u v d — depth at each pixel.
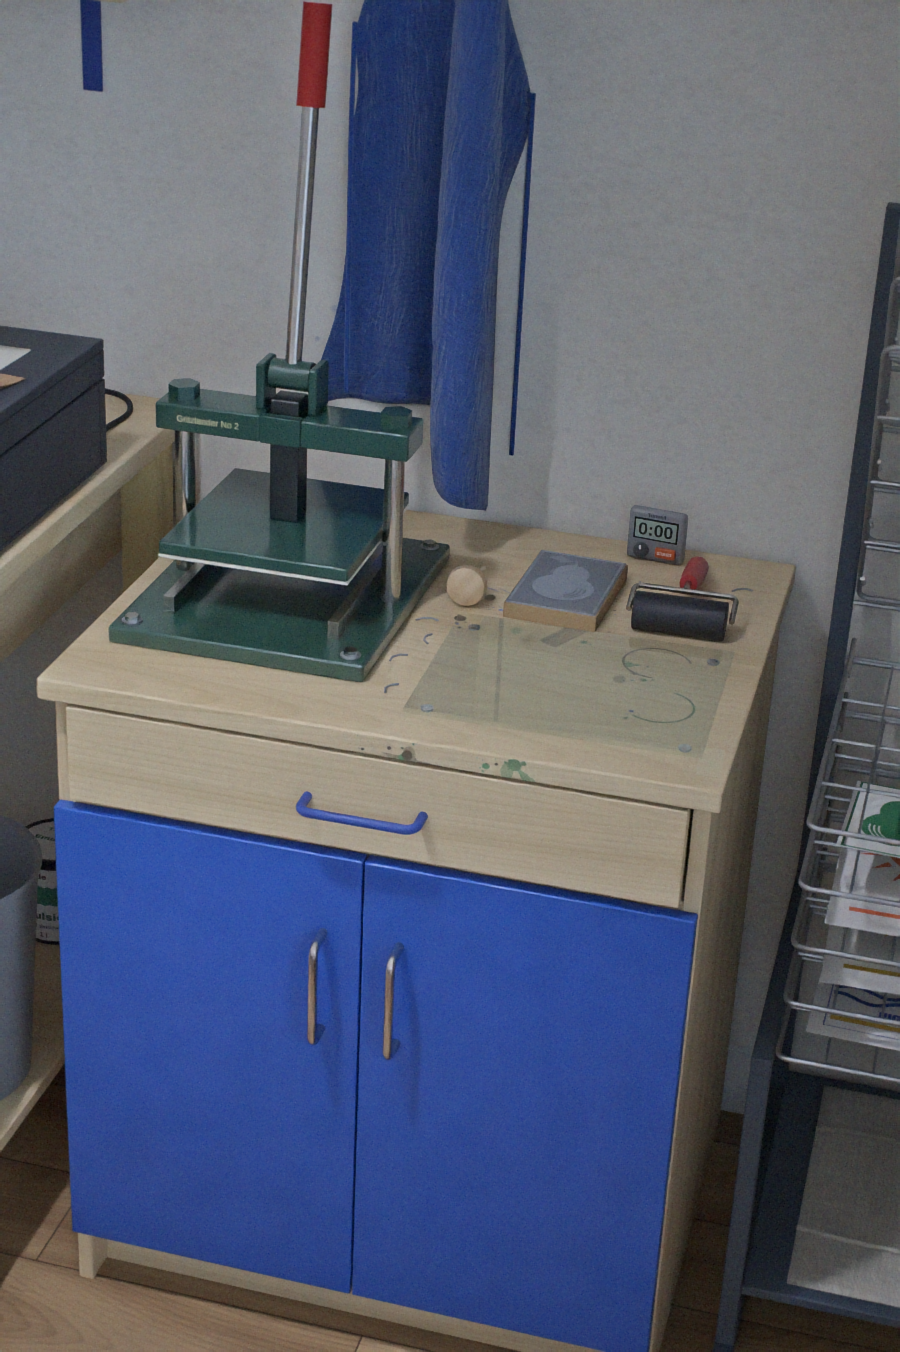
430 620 2.357
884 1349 2.516
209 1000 2.313
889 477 2.484
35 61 2.543
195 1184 2.430
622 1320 2.350
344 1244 2.409
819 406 2.470
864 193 2.356
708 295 2.450
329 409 2.298
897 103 2.307
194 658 2.249
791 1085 2.774
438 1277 2.393
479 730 2.134
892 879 2.337
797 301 2.426
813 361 2.450
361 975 2.247
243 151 2.523
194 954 2.292
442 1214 2.354
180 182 2.560
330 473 2.670
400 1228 2.378
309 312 2.586
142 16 2.486
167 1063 2.366
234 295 2.603
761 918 2.776
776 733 2.659
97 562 2.621
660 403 2.519
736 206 2.399
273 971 2.274
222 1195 2.426
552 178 2.440
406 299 2.520
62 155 2.585
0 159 2.608
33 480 2.259
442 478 2.438
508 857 2.137
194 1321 2.509
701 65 2.344
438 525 2.598
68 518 2.338
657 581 2.477
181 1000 2.323
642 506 2.514
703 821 2.084
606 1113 2.238
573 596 2.378
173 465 2.723
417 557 2.459
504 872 2.146
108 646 2.266
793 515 2.534
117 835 2.252
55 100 2.557
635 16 2.341
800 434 2.490
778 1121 2.707
